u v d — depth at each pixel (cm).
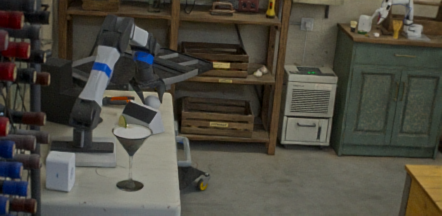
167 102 286.2
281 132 478.8
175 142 263.6
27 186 138.7
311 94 470.5
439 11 484.2
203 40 489.7
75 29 478.8
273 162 461.3
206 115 461.6
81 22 477.7
